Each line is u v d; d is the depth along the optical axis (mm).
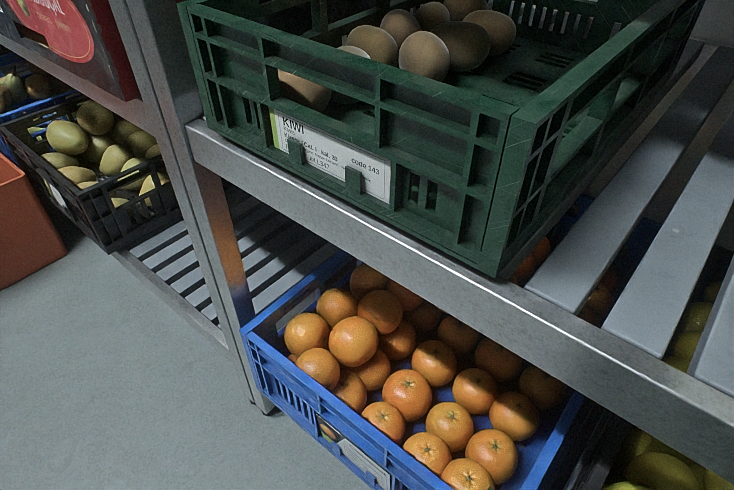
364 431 534
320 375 625
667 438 268
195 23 366
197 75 401
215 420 866
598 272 311
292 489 778
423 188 306
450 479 578
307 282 701
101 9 439
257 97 361
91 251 1199
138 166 930
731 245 753
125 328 1021
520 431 634
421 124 279
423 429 685
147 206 1072
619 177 391
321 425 629
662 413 261
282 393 689
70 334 1009
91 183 1013
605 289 800
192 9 355
